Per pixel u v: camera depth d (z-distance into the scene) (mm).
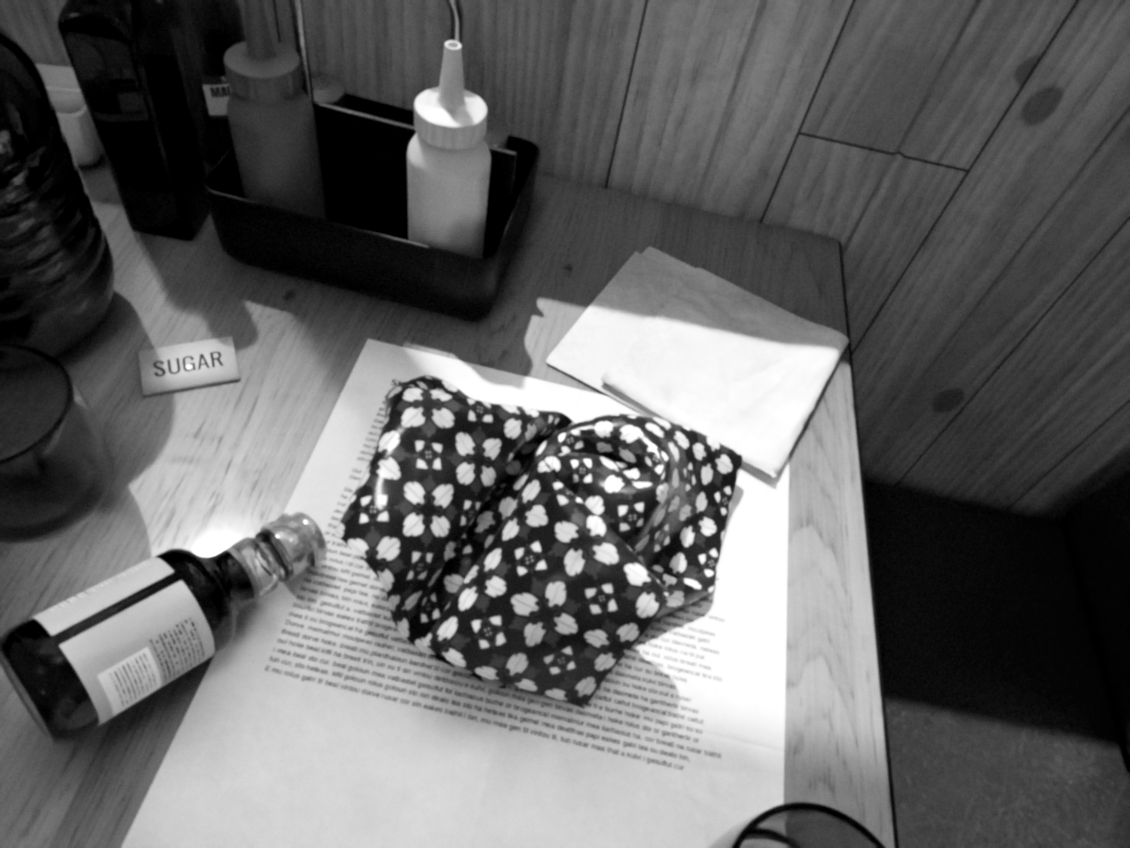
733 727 419
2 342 447
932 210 665
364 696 401
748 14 566
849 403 574
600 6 577
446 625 394
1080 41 547
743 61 595
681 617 453
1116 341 743
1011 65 566
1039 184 633
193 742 376
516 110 651
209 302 542
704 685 431
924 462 920
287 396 505
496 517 450
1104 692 797
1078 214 648
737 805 396
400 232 598
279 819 363
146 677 351
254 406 496
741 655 444
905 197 660
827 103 608
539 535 396
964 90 585
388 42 622
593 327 579
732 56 591
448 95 458
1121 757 758
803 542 496
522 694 413
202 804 362
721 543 483
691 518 475
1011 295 720
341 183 574
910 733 741
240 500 456
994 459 897
